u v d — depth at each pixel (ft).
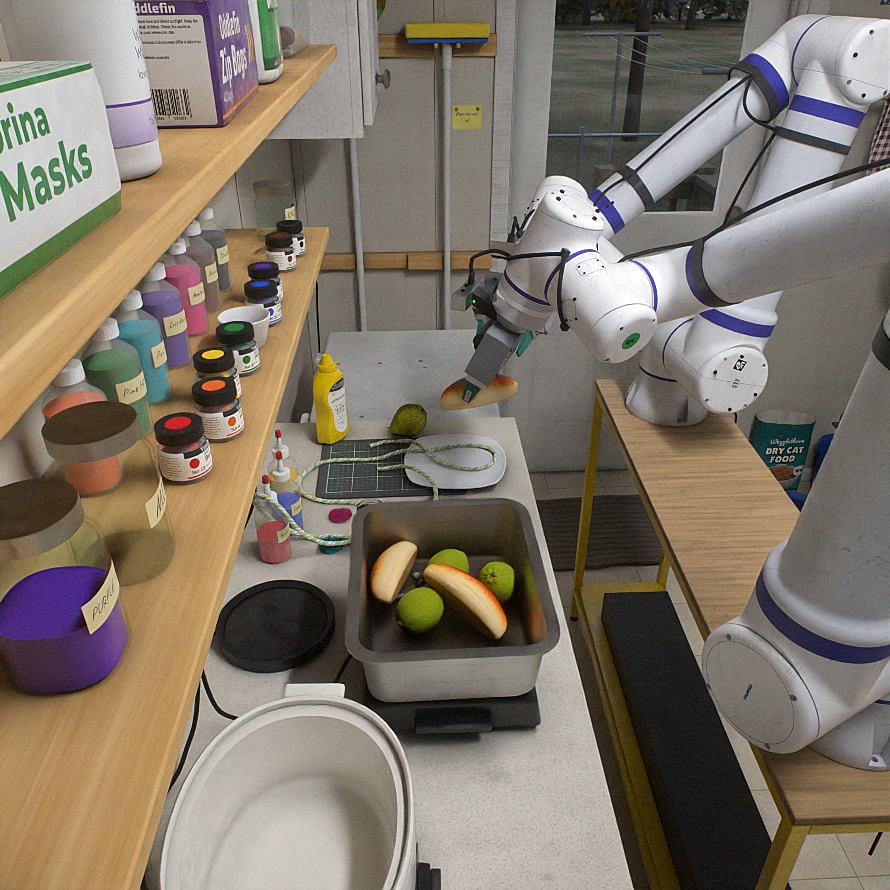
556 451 10.344
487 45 7.466
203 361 2.785
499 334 3.914
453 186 8.190
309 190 8.146
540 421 10.122
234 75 2.068
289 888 2.652
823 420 9.908
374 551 3.898
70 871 1.375
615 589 7.809
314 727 2.851
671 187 5.103
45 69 1.012
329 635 3.837
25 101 0.934
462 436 5.470
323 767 2.952
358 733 2.796
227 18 2.011
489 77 7.658
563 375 9.767
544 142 8.302
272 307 3.493
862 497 2.400
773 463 9.753
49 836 1.432
